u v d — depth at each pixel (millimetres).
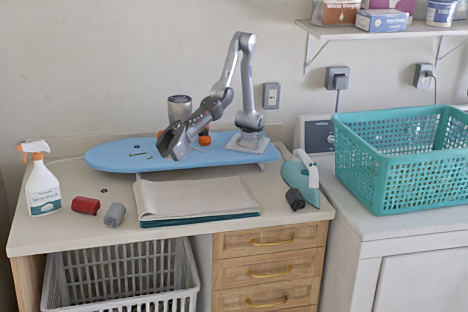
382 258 1796
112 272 2504
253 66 2208
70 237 1657
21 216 1757
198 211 1736
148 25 2025
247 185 1998
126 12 1984
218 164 1994
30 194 1709
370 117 2048
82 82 2061
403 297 1890
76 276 2463
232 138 2165
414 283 1871
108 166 1923
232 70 1809
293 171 1974
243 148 2079
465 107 2381
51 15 1925
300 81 2295
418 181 1782
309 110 2372
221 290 1937
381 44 2312
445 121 2149
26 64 1981
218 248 1846
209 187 1893
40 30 1939
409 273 1842
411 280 1861
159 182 1894
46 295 1963
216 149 2088
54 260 2241
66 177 2009
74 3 1926
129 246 2462
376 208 1806
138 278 2558
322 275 2082
